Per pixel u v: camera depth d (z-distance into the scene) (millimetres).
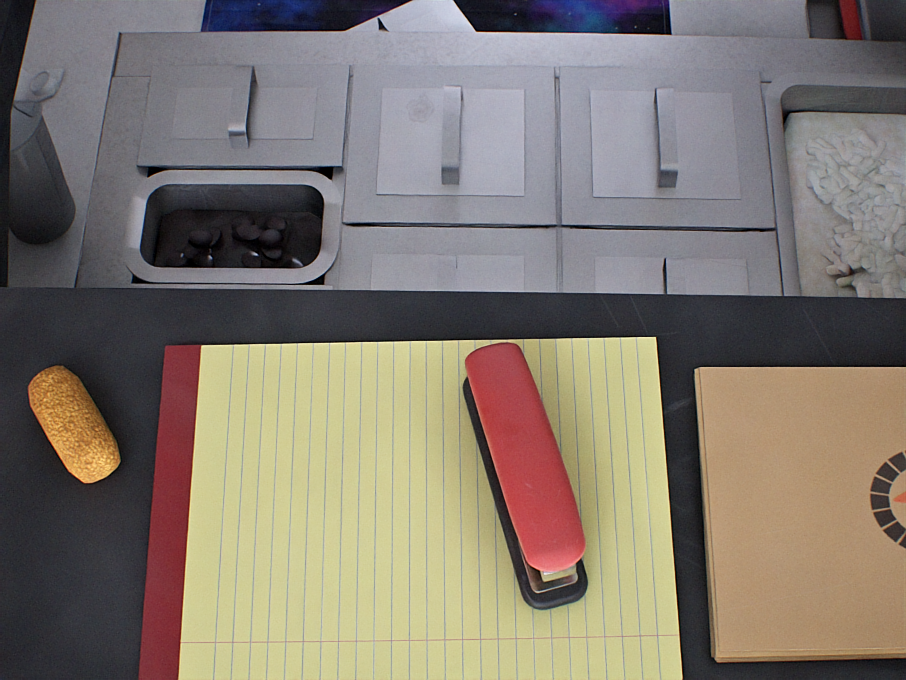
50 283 1484
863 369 849
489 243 1148
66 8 1650
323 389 857
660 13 1633
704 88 1214
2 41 991
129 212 1169
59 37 1631
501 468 774
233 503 825
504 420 787
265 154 1189
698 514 827
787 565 795
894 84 1219
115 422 857
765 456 825
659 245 1145
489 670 780
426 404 852
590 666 780
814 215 1195
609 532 815
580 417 847
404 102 1209
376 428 845
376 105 1209
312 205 1201
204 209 1211
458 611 795
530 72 1223
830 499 812
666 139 1160
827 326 881
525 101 1209
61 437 824
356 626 792
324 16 1636
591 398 852
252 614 795
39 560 819
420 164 1181
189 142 1195
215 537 816
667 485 827
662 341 877
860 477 818
